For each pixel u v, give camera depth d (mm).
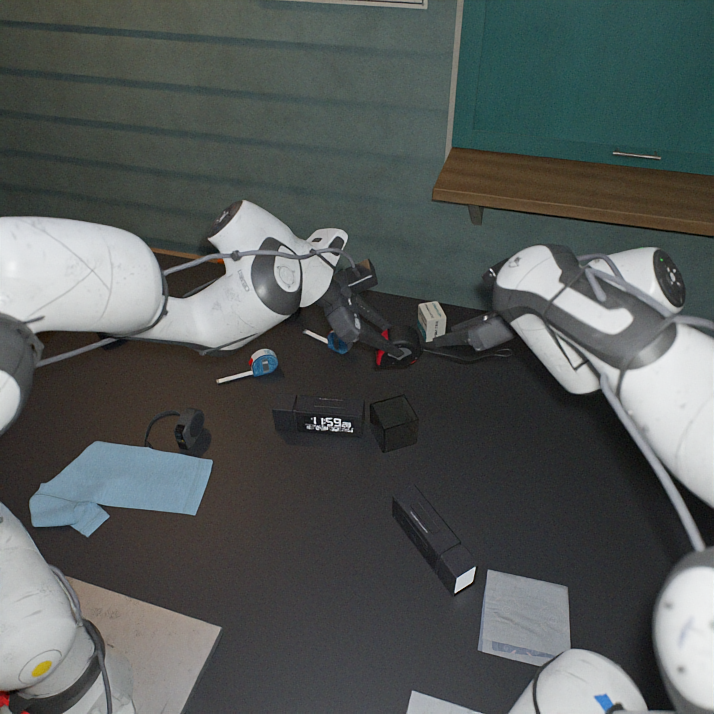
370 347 1552
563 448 1306
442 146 1870
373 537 1157
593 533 1156
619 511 1190
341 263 2267
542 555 1125
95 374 1495
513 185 1639
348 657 997
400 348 1062
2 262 528
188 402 1421
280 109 1950
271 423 1370
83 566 1122
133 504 1216
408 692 957
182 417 1298
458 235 2053
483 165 1728
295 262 840
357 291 952
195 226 2361
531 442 1319
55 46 2035
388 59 1757
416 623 1036
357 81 1818
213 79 1943
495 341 836
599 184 1636
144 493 1233
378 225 2117
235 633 1029
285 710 941
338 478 1258
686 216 1508
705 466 424
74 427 1370
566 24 1528
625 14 1479
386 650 1005
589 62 1567
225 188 2209
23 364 522
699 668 320
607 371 512
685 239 1846
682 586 348
